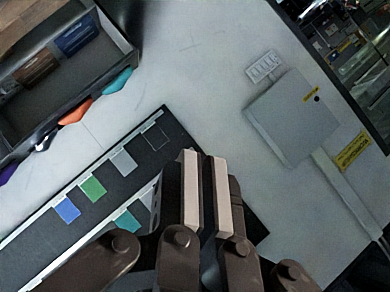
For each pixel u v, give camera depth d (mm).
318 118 2245
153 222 136
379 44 13077
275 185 2303
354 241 2349
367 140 2401
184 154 146
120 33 1900
